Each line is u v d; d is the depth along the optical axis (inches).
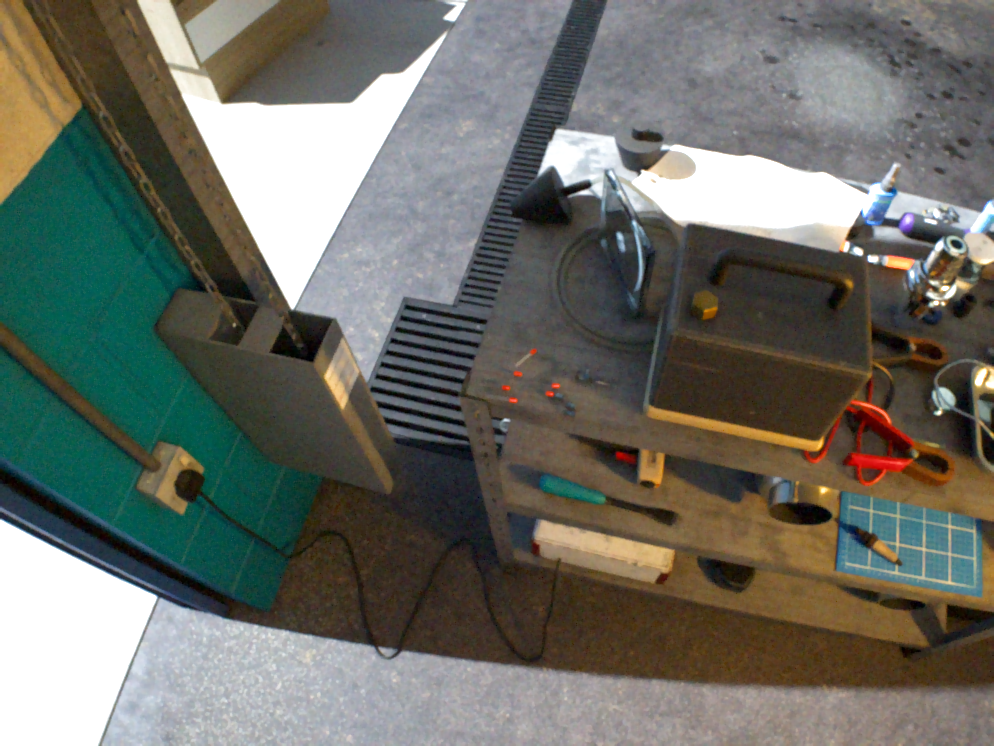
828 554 39.41
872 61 95.55
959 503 26.51
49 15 19.51
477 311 74.55
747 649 54.36
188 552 44.50
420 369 71.29
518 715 53.20
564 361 31.46
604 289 33.44
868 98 90.53
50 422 30.29
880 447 28.00
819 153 84.54
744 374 24.76
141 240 34.36
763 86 92.51
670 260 34.12
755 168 37.22
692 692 52.99
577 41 100.56
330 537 62.37
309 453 48.39
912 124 87.26
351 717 53.84
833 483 28.19
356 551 61.51
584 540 50.54
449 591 59.06
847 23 101.56
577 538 50.66
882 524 39.90
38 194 26.72
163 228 35.53
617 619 56.72
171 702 54.91
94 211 30.45
